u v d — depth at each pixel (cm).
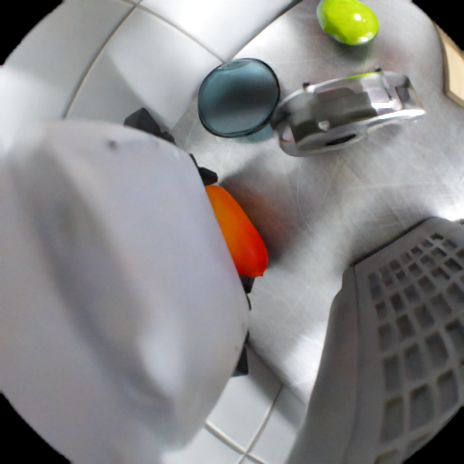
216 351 6.0
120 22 10.2
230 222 16.2
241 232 16.1
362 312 9.2
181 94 22.9
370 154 14.5
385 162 14.1
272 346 20.9
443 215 12.4
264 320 20.7
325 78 14.6
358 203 15.6
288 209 18.0
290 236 18.3
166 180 6.9
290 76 15.7
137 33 12.3
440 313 5.5
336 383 6.0
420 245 10.6
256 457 12.4
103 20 8.9
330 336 9.5
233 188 19.7
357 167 15.1
